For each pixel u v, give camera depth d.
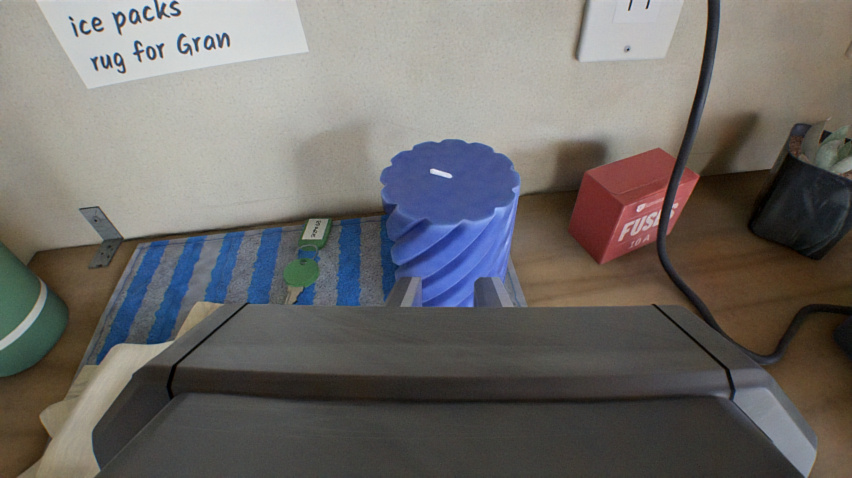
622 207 0.244
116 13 0.200
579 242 0.298
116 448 0.054
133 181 0.279
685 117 0.313
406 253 0.192
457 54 0.252
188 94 0.242
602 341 0.059
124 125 0.248
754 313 0.248
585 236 0.289
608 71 0.275
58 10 0.192
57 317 0.242
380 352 0.057
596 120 0.303
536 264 0.286
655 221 0.277
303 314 0.069
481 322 0.066
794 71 0.294
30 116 0.230
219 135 0.265
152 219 0.306
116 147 0.258
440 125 0.287
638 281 0.272
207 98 0.246
